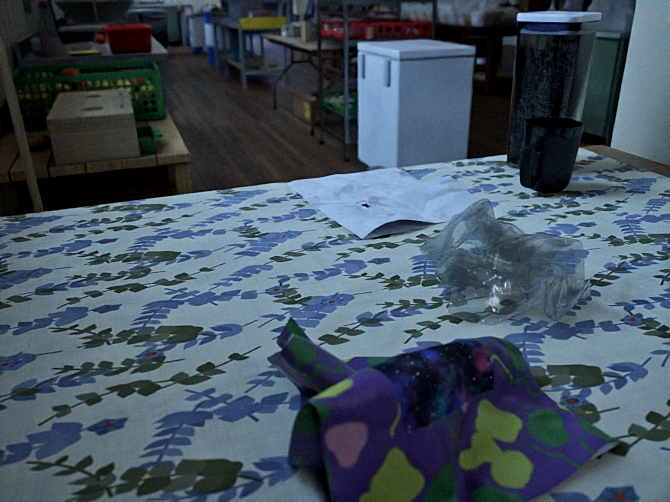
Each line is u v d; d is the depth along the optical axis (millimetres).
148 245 712
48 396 449
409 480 336
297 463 365
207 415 427
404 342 510
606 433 403
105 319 554
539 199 841
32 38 3197
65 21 3985
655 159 1052
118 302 583
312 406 329
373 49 3708
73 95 2035
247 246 705
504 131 5110
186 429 413
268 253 685
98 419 424
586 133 4708
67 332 533
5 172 1657
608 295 580
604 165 992
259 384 459
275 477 372
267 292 598
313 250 691
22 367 485
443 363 374
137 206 842
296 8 14398
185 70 9324
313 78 8257
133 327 540
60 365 486
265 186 916
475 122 5461
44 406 439
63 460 388
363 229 728
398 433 336
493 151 4506
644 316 542
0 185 1873
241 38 7263
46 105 2131
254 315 556
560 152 826
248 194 882
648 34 1024
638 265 640
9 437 408
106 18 2521
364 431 324
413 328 530
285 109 6191
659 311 550
